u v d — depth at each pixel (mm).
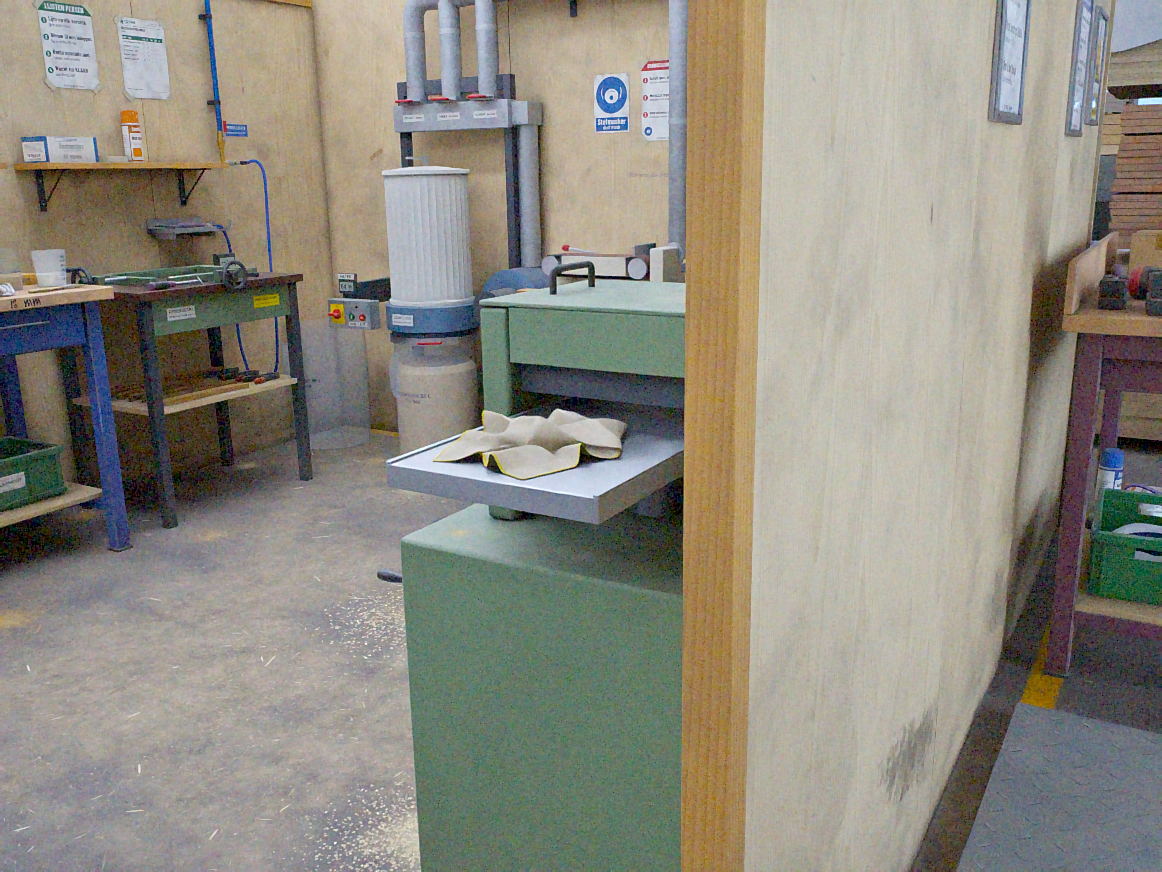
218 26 4346
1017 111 1862
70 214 3873
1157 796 1983
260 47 4547
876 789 1518
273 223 4723
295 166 4798
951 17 1380
